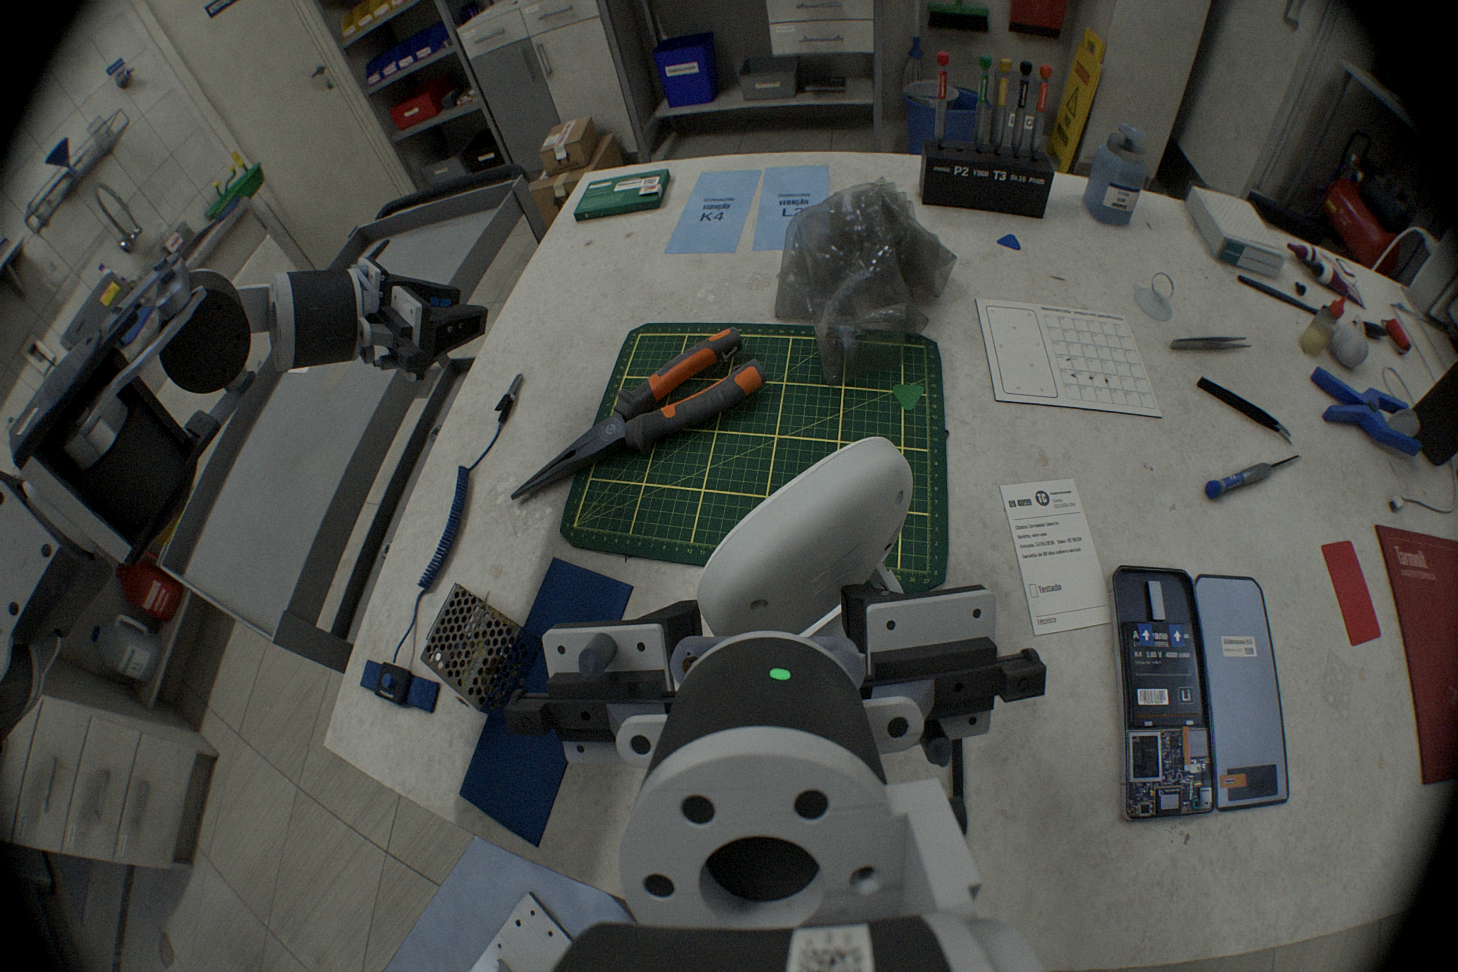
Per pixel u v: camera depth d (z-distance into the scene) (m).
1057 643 0.286
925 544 0.332
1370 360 0.299
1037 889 0.226
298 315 0.227
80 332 0.794
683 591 0.354
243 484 0.525
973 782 0.263
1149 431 0.333
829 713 0.095
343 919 0.962
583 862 0.283
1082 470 0.333
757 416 0.405
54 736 0.655
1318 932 0.144
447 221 0.693
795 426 0.394
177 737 1.115
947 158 0.447
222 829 1.116
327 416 0.533
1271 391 0.319
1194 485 0.305
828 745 0.083
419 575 0.404
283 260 1.383
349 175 2.071
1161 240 0.425
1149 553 0.294
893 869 0.079
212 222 1.199
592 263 0.553
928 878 0.062
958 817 0.077
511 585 0.382
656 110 2.134
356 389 0.540
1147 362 0.361
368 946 0.926
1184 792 0.219
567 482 0.415
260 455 0.542
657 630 0.158
